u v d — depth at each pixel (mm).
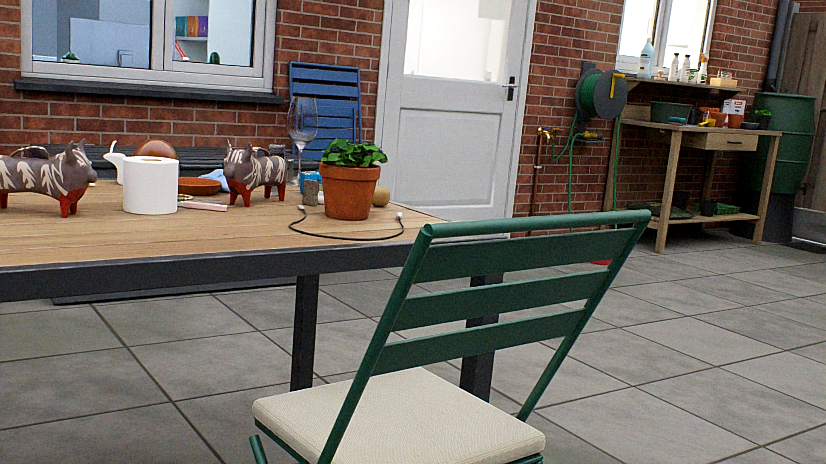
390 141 4543
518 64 4967
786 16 6347
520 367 2940
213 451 2115
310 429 1201
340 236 1472
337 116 4310
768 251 5734
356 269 1406
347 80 4268
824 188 6228
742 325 3756
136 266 1169
